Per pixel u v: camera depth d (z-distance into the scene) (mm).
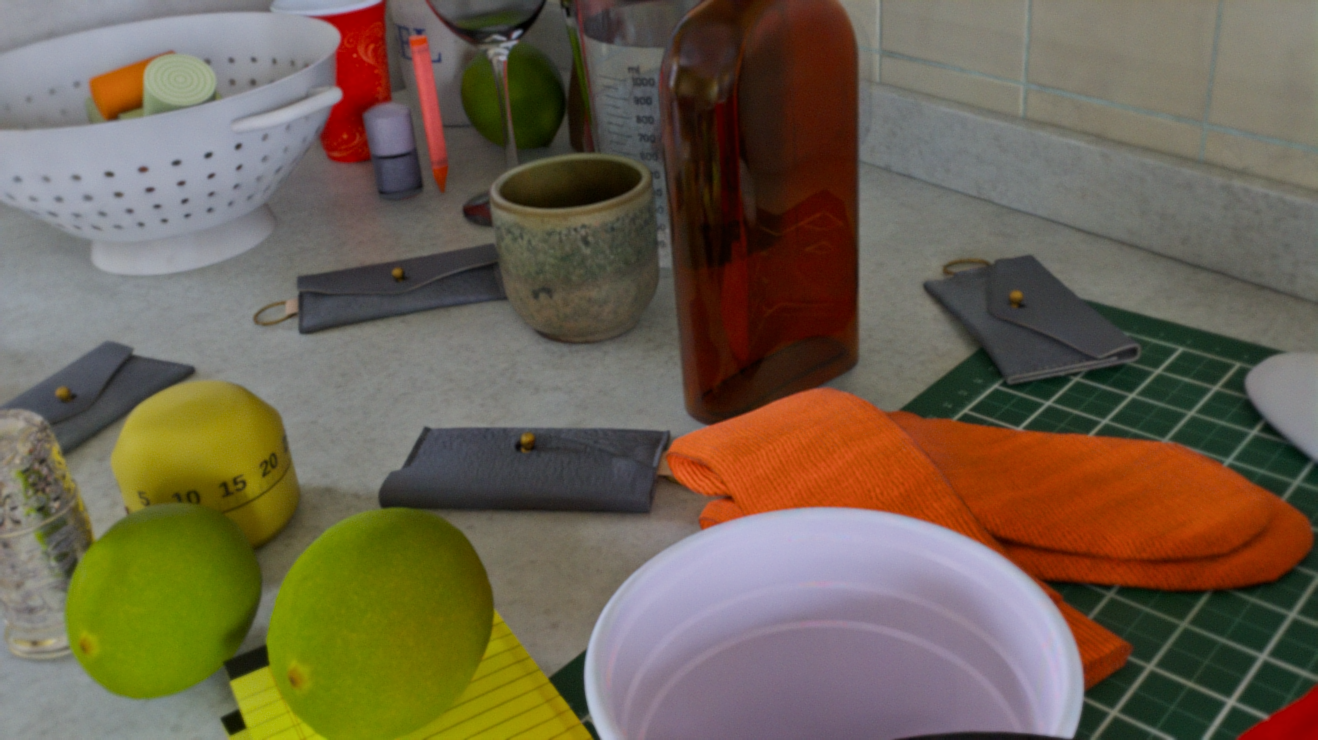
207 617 412
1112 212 684
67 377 627
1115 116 681
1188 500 454
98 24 936
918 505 444
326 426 586
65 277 764
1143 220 671
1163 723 386
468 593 349
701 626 294
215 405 495
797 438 460
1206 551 435
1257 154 625
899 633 298
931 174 779
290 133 720
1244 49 611
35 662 458
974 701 286
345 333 668
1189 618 425
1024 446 492
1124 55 664
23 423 439
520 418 579
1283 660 405
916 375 584
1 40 900
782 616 303
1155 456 479
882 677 304
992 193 746
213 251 762
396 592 332
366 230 791
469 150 907
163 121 661
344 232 791
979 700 285
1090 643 406
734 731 309
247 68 854
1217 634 417
